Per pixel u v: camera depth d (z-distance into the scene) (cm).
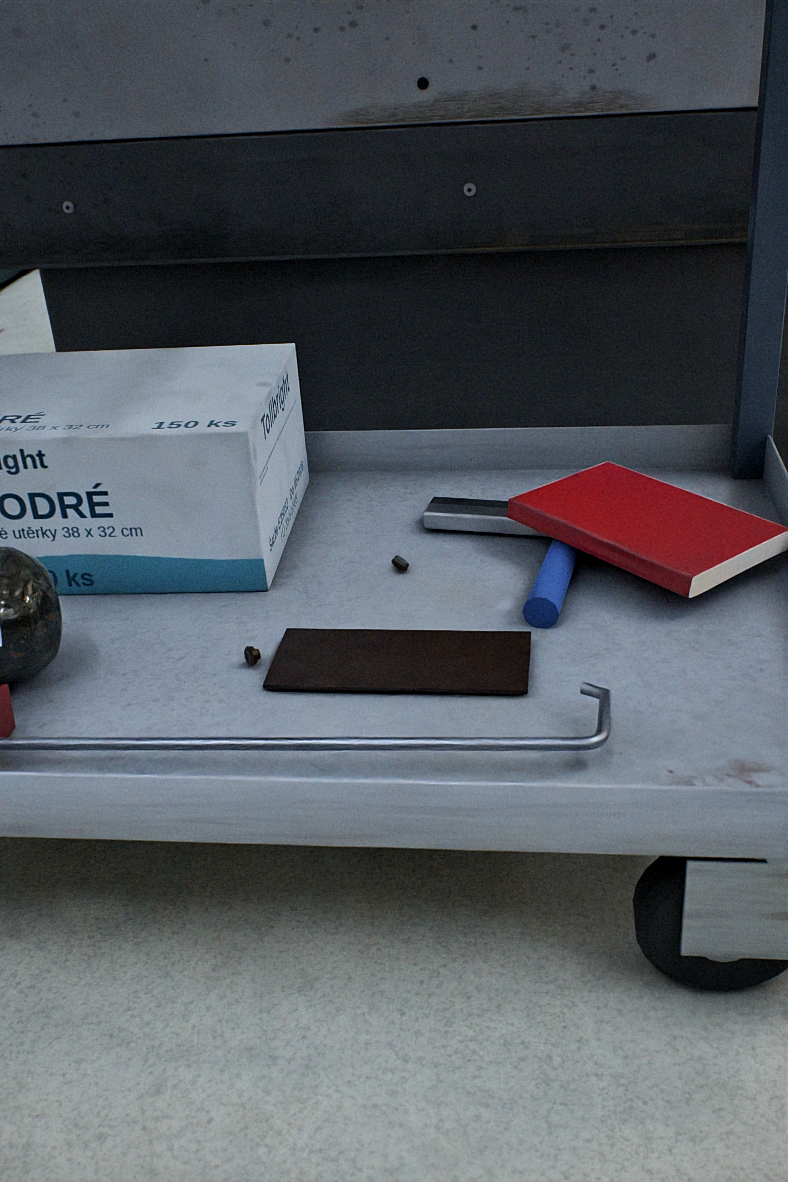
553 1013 69.0
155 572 88.4
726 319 116.8
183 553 87.4
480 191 110.7
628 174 108.5
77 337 125.5
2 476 85.5
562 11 102.6
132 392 91.6
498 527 93.5
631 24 102.5
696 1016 68.1
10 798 63.8
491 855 81.4
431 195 111.4
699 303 116.3
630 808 59.3
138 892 80.3
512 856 81.2
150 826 63.6
